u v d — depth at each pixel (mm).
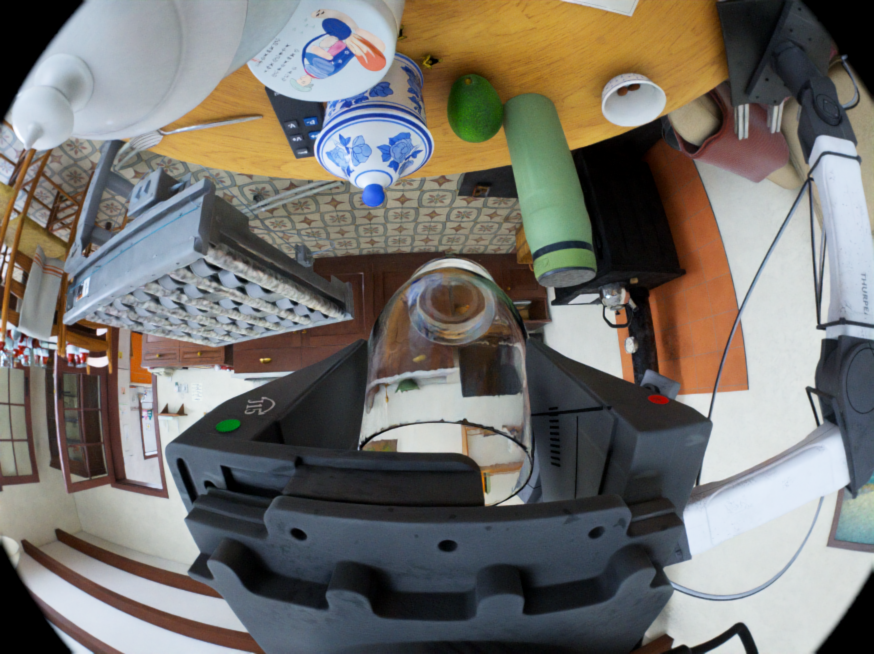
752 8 120
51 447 1903
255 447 53
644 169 1353
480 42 286
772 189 796
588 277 363
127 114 92
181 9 61
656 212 1313
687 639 989
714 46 219
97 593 1106
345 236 2359
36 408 1803
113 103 77
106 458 2274
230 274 896
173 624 1251
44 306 706
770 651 447
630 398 71
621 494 60
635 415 63
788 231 766
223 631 1364
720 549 1018
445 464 52
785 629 446
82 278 787
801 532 606
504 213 2226
